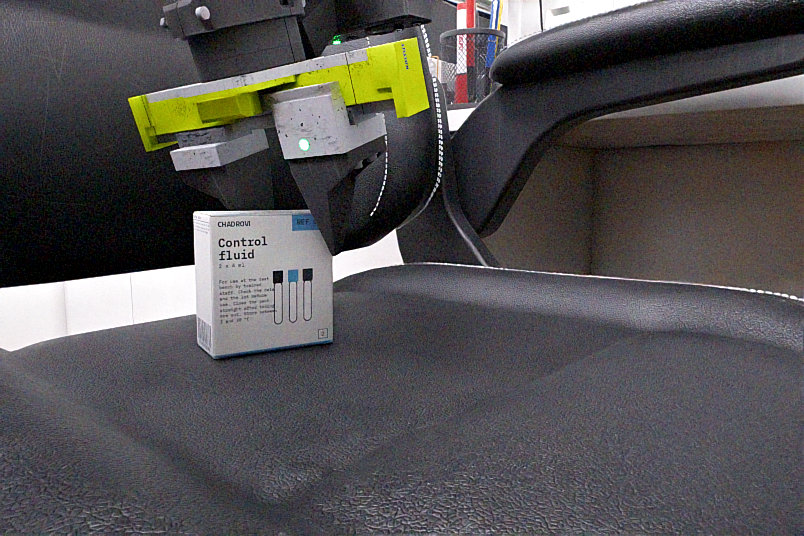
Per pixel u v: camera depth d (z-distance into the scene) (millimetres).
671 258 1049
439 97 642
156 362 321
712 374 284
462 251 627
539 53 553
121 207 417
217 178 350
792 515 177
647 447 206
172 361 323
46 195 380
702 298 405
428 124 561
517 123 606
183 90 319
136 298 1366
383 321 420
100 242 417
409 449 207
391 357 329
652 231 1065
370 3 351
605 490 178
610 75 542
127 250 437
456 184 652
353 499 176
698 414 236
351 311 452
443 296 513
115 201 413
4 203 366
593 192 1127
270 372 304
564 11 1126
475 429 221
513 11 1157
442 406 256
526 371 305
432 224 649
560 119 577
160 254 462
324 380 289
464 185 654
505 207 646
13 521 132
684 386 267
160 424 241
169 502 137
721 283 1002
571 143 969
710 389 264
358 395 265
